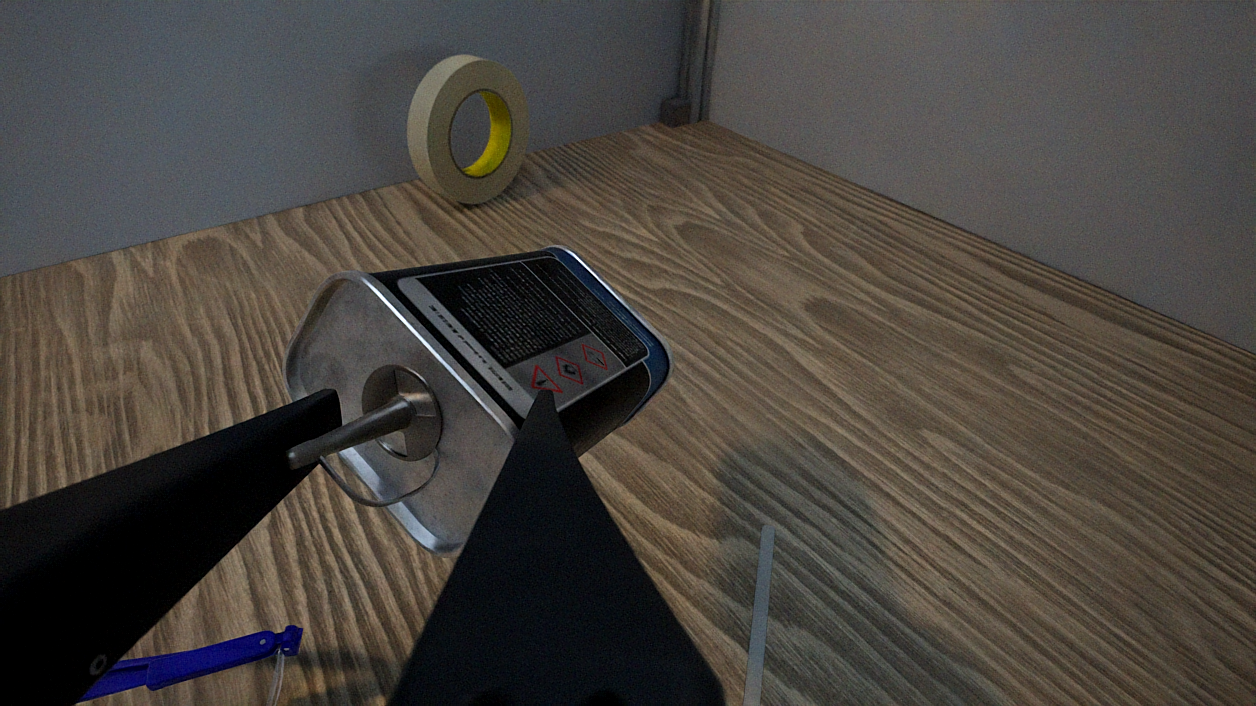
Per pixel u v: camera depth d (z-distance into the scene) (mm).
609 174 687
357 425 147
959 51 557
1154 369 452
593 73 726
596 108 753
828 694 271
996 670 281
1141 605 308
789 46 694
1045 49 505
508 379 162
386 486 170
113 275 504
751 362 444
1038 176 543
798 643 288
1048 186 539
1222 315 476
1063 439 394
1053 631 296
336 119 585
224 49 508
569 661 62
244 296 487
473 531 89
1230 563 328
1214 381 443
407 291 163
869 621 297
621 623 68
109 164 501
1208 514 352
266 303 480
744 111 778
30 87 452
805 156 730
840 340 467
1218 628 300
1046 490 362
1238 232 452
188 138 524
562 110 726
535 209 617
